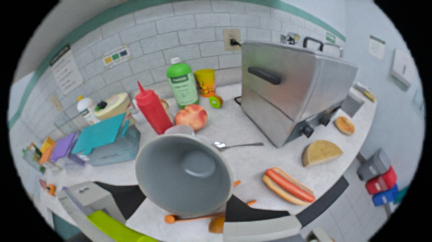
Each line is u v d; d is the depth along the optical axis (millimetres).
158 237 104
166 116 262
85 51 211
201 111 306
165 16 267
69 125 357
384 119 361
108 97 411
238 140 302
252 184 204
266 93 230
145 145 90
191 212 74
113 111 304
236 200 71
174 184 112
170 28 315
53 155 131
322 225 348
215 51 448
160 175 107
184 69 329
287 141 237
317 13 309
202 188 113
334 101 204
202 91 474
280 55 149
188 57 434
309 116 192
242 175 224
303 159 219
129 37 277
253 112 316
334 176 164
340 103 239
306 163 200
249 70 228
